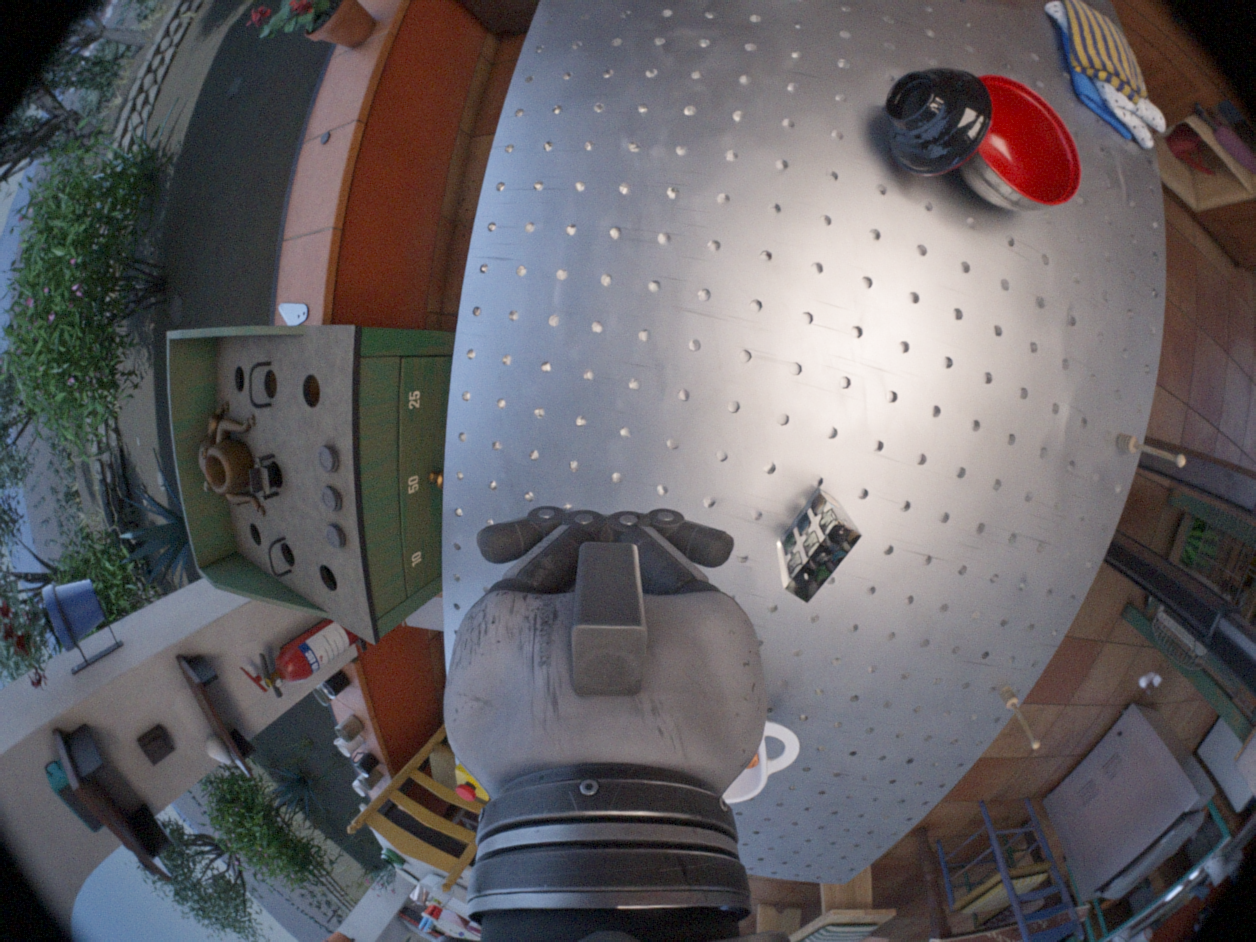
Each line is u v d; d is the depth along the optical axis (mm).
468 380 473
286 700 877
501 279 430
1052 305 278
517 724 81
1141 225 194
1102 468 296
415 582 689
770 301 369
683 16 290
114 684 370
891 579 404
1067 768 1051
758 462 412
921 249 320
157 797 396
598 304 412
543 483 481
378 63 616
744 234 357
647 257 386
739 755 90
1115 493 294
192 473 558
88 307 986
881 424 369
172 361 466
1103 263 237
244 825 2682
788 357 378
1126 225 205
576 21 316
